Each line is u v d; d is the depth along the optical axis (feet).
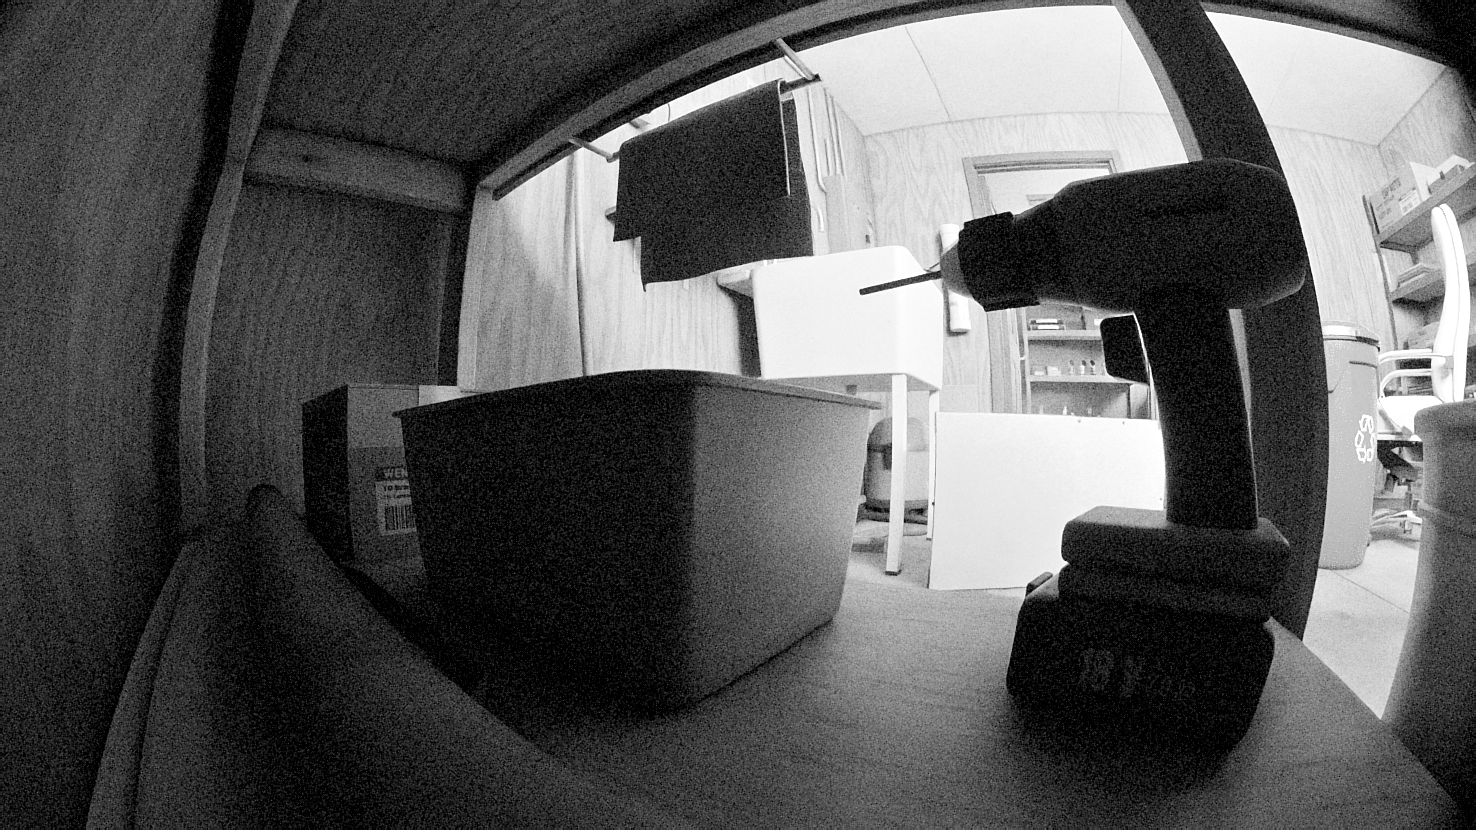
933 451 5.342
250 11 0.651
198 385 1.341
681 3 1.334
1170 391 0.416
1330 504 1.736
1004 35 4.965
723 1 1.323
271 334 1.898
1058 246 0.507
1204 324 0.357
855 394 5.127
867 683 0.674
